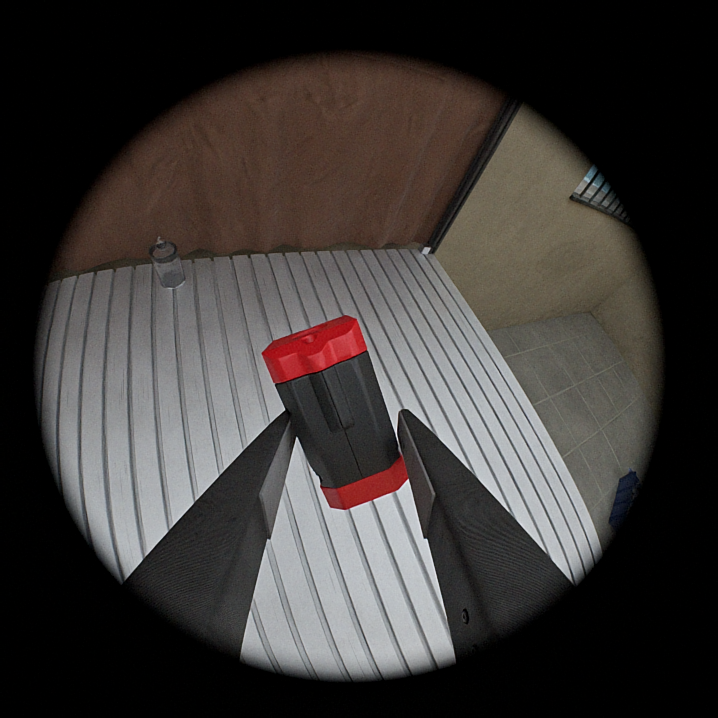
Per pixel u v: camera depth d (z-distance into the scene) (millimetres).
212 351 558
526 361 2061
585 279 1910
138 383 487
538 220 1110
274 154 534
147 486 410
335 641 366
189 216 604
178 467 438
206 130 447
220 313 622
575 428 1851
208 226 630
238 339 587
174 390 499
